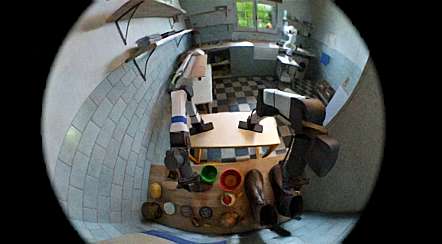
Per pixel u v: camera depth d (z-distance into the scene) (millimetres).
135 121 553
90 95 220
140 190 468
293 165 187
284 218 317
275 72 2006
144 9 281
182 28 1457
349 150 137
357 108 97
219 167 569
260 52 1756
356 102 98
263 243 189
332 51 850
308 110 134
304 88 1963
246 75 2310
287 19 1135
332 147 87
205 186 474
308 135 142
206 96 1029
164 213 429
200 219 404
